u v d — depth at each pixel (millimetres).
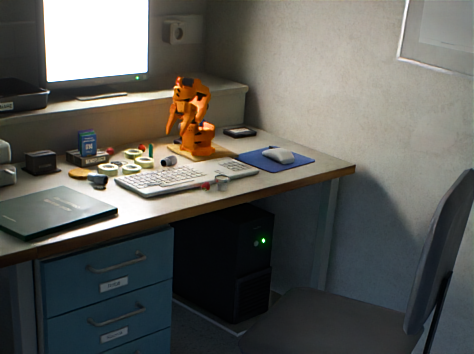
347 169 2796
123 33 2635
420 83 2608
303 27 2834
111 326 2295
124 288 2274
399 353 2317
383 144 2773
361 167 2863
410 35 2562
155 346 2465
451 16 2452
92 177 2362
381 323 2457
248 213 2912
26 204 2145
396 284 2926
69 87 2569
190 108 2497
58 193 2236
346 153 2886
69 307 2154
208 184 2419
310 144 2978
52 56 2480
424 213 2754
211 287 3012
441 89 2567
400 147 2733
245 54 3044
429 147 2661
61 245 2023
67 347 2204
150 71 3017
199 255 2999
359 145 2839
